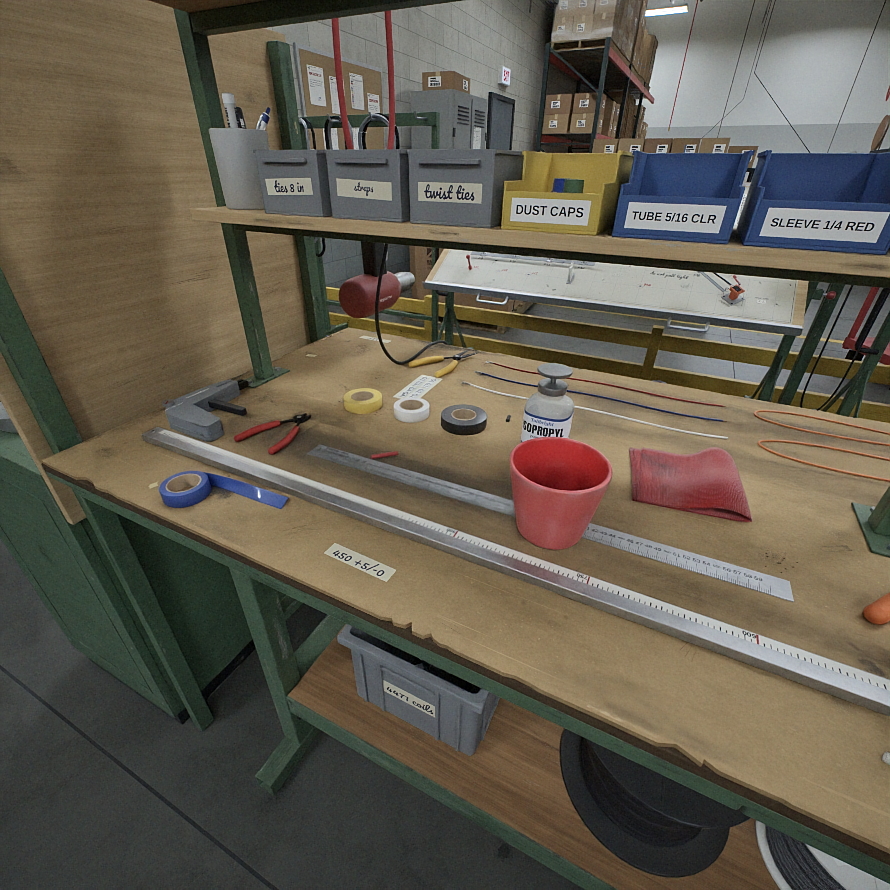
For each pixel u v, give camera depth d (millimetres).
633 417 799
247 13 592
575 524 487
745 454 699
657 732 353
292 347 1157
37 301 673
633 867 753
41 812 1023
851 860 333
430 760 886
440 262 2350
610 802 784
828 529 555
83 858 957
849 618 445
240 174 666
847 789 322
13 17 580
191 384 930
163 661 1025
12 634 1407
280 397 852
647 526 556
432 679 795
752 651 400
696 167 530
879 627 436
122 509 607
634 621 438
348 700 983
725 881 740
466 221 523
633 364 2828
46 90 625
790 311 1743
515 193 487
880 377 2313
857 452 702
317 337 1191
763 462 681
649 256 452
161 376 870
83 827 1001
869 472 661
